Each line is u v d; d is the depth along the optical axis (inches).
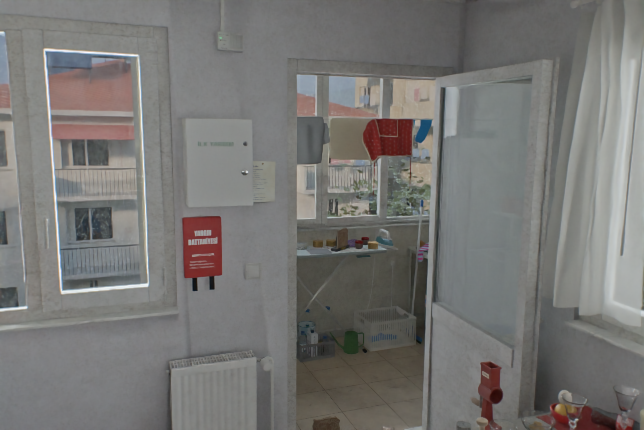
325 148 186.36
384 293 202.82
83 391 101.84
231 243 107.38
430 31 115.59
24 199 94.92
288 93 108.16
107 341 101.98
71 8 92.16
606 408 88.41
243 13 101.83
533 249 91.68
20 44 91.45
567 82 92.65
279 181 108.92
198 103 101.36
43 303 97.60
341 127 175.88
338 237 177.38
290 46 105.75
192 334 107.35
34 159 93.80
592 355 90.40
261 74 104.60
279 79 105.94
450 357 117.23
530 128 89.88
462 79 107.84
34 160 93.82
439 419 122.81
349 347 183.23
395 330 204.25
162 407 107.42
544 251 99.23
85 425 102.87
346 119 176.59
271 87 105.63
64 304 98.82
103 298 100.96
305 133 163.12
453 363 116.19
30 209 95.46
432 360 124.61
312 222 188.67
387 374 168.50
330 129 176.64
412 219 202.15
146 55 97.46
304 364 175.00
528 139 90.43
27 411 99.03
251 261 109.33
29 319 97.98
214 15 100.11
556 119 95.23
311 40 107.01
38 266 97.21
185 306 106.06
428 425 127.64
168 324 105.43
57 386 100.14
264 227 109.24
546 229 98.53
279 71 105.71
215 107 102.52
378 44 111.97
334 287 195.32
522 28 102.12
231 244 107.41
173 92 99.58
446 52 117.63
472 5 115.72
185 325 106.60
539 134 88.61
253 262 109.51
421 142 186.77
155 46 97.29
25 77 91.64
